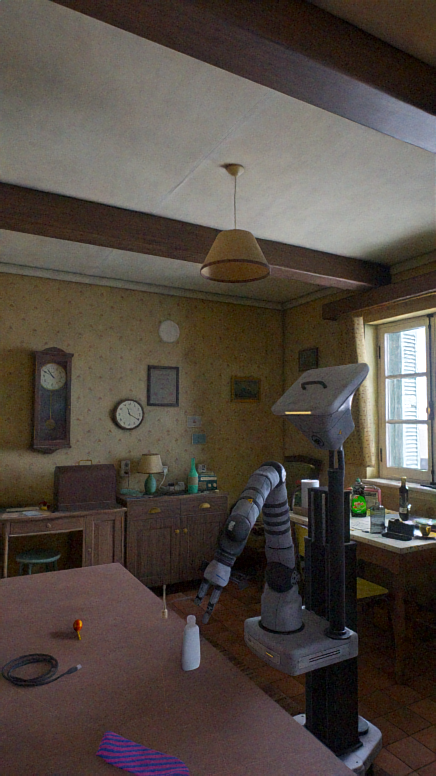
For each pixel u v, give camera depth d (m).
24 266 3.810
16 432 3.742
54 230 2.626
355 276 3.598
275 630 1.652
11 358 3.751
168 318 4.400
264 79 1.464
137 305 4.264
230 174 2.318
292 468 4.614
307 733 1.046
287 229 3.060
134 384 4.216
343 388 1.512
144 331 4.284
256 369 4.830
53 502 3.655
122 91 1.773
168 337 4.380
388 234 3.136
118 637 1.499
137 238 2.790
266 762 0.957
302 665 1.526
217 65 1.407
